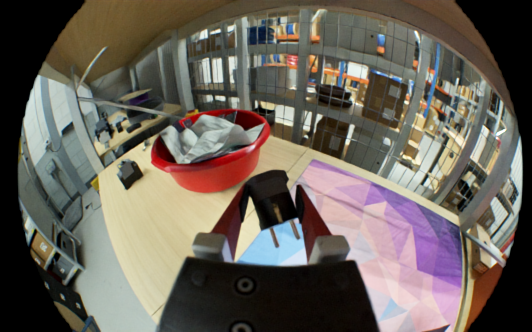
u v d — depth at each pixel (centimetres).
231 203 10.6
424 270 22.0
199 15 42.1
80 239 69.6
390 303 18.9
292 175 50.9
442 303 11.2
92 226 88.0
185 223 36.2
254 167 49.1
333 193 44.9
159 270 25.5
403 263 25.6
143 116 80.7
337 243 6.5
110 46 34.1
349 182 48.5
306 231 9.6
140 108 63.5
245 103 77.4
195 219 37.4
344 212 39.5
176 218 37.0
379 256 28.7
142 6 14.6
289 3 28.3
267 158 57.8
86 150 39.4
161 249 29.6
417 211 37.2
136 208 37.8
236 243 9.7
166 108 98.9
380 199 42.4
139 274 23.2
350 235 34.1
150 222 34.9
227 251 7.2
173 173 37.5
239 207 10.9
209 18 42.7
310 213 9.6
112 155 151.9
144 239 30.7
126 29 23.2
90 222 90.5
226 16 39.7
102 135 59.6
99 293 42.4
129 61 102.3
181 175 36.7
